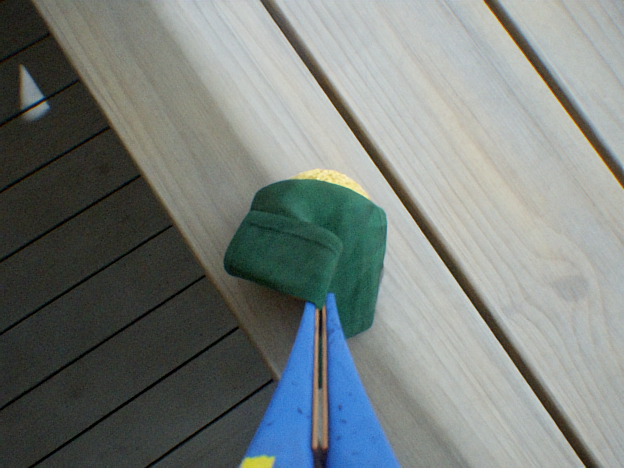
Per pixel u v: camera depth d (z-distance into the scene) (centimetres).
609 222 29.7
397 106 29.8
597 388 28.1
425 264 28.4
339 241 20.2
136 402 106.8
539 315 28.5
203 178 28.2
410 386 27.3
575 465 27.3
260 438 12.6
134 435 105.8
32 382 105.9
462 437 27.1
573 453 27.5
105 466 104.4
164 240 112.5
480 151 29.8
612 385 28.2
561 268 29.0
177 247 112.5
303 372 15.0
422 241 28.6
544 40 31.2
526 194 29.6
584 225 29.5
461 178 29.4
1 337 106.8
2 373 105.7
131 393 107.0
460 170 29.5
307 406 13.7
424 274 28.3
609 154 30.5
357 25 30.4
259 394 109.0
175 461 105.7
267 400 108.9
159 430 106.3
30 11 118.4
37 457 103.7
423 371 27.5
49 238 110.8
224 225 27.9
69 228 111.4
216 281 27.4
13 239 110.1
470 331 28.0
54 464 103.8
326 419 13.3
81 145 114.5
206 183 28.2
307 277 19.3
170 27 29.5
